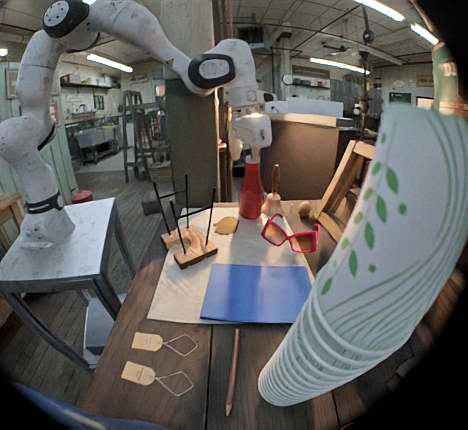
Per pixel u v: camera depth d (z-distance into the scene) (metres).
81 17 0.265
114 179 3.390
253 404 0.140
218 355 0.221
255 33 3.129
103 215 0.623
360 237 0.064
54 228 0.455
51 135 0.464
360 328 0.053
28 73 0.293
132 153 5.536
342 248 0.078
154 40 0.391
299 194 1.112
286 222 0.548
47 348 0.619
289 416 0.112
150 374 0.187
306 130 0.962
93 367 0.532
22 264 0.355
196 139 0.655
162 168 3.086
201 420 0.123
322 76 6.002
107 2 0.278
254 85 0.425
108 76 5.667
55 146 1.757
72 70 3.829
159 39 0.402
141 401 0.144
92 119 5.088
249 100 0.433
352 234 0.071
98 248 0.457
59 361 0.573
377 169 0.058
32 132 0.360
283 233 0.430
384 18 1.771
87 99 4.717
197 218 0.602
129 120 7.255
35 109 0.376
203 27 0.502
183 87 0.588
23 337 0.613
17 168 0.350
